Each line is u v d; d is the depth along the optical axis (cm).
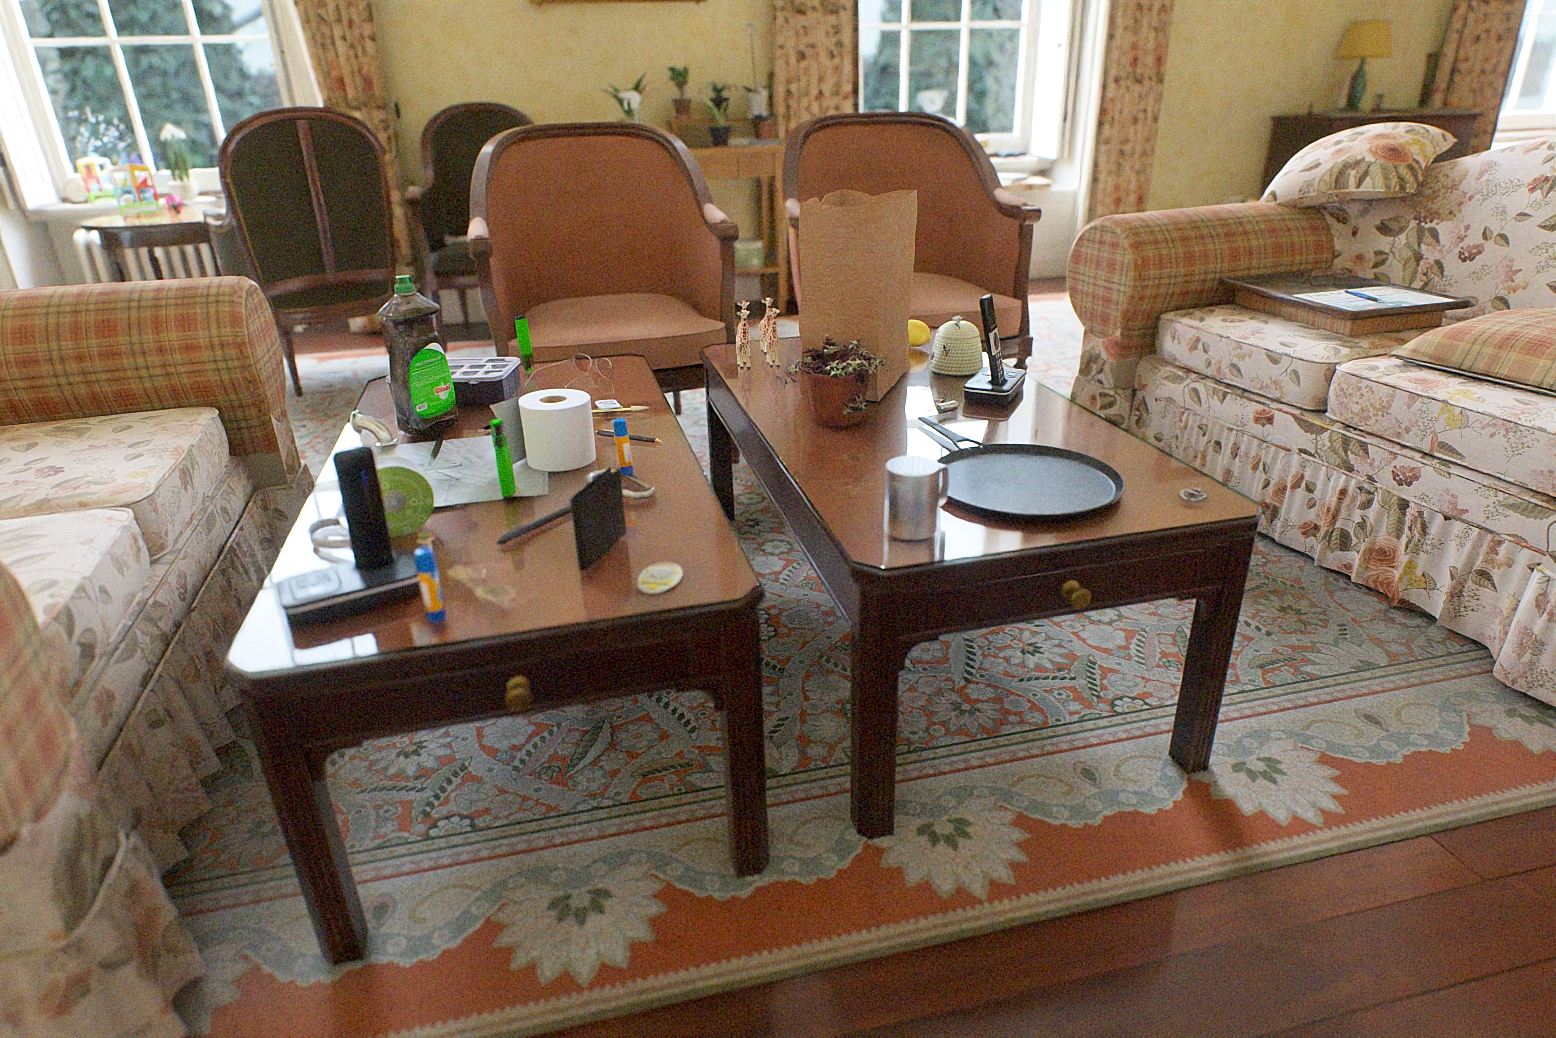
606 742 155.9
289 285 326.2
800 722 159.3
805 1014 109.6
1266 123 513.2
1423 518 178.7
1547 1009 107.4
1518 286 215.6
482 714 108.5
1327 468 197.9
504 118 420.5
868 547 121.9
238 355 190.3
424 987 113.8
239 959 118.3
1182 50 486.3
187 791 138.3
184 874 131.7
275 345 210.3
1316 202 250.6
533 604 110.8
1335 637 178.4
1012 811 138.4
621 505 124.3
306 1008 111.6
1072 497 132.1
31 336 180.4
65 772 97.5
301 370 380.3
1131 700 162.2
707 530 128.1
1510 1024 105.9
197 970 114.2
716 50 435.8
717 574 116.3
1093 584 125.4
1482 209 224.7
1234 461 221.7
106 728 122.7
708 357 211.7
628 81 432.5
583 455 149.2
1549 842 130.5
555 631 105.3
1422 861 128.0
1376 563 189.5
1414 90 525.7
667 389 251.8
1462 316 227.1
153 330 185.6
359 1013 110.8
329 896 112.9
